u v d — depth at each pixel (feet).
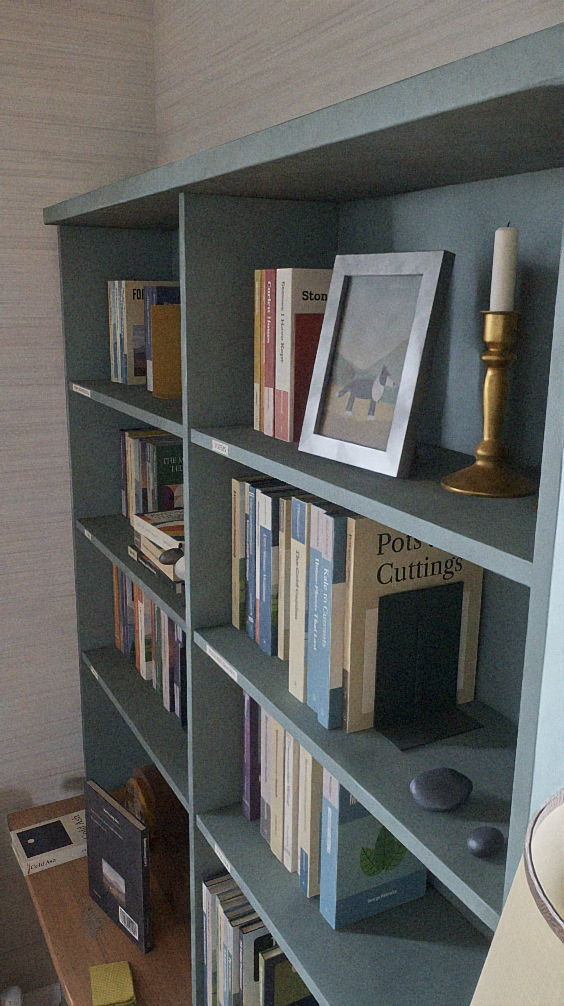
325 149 2.308
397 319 2.730
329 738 2.892
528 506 2.338
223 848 3.793
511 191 2.766
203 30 4.966
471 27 2.987
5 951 6.664
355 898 3.327
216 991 4.169
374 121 2.037
